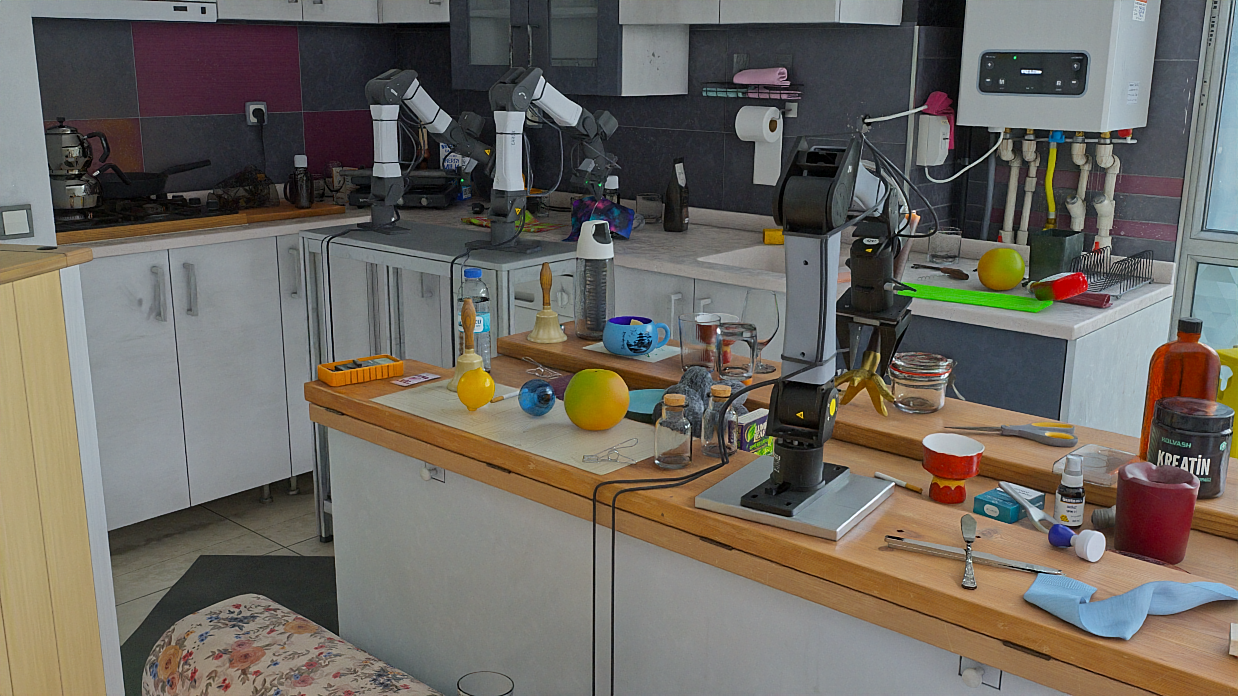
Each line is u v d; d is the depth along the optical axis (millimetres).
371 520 2058
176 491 3433
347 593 2154
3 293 1606
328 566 3284
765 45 3367
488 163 3425
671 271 2955
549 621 1783
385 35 4419
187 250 3331
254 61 4032
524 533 1785
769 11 2964
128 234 3261
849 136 3238
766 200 3461
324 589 3144
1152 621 1223
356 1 3925
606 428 1806
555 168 4017
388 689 1822
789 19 2929
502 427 1833
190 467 3454
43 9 3188
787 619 1473
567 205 3983
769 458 1659
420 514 1957
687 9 3132
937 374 1893
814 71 3275
